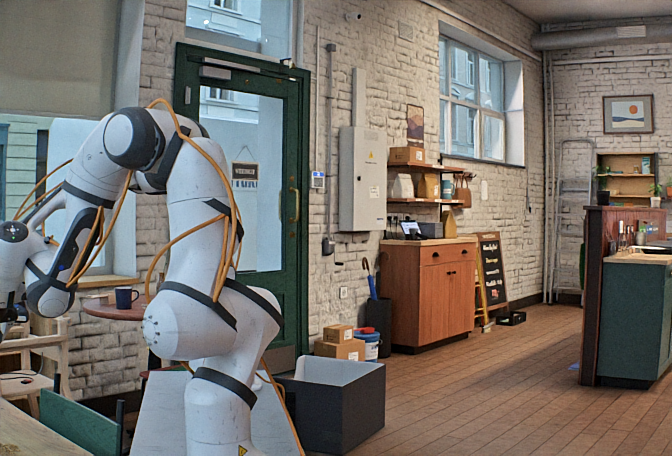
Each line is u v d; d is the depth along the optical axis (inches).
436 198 239.42
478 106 305.49
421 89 246.08
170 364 158.84
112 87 154.51
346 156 206.64
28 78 134.77
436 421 148.56
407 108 238.26
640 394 161.46
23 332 98.87
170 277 40.52
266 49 202.69
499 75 327.61
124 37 153.30
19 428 48.41
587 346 173.94
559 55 336.36
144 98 150.62
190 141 41.19
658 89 304.18
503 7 304.31
